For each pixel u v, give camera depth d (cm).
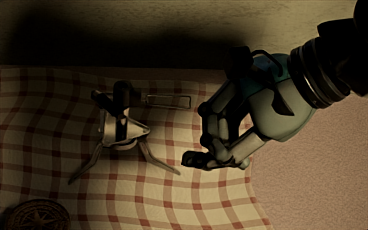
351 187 94.3
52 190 89.6
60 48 112.0
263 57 69.8
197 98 104.5
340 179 95.2
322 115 104.2
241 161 70.9
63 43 111.4
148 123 99.9
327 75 65.0
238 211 89.5
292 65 66.4
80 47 112.0
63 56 112.9
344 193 93.4
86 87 104.3
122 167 93.4
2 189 89.0
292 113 67.1
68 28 109.8
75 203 88.4
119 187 90.9
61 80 105.0
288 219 89.4
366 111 105.7
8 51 111.8
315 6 109.6
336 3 109.5
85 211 87.6
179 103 103.4
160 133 98.6
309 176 95.1
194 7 108.6
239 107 73.6
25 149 94.3
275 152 97.9
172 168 92.9
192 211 88.9
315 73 65.2
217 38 112.3
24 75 105.1
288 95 66.7
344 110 105.5
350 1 109.4
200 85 106.7
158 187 91.4
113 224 86.5
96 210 87.8
